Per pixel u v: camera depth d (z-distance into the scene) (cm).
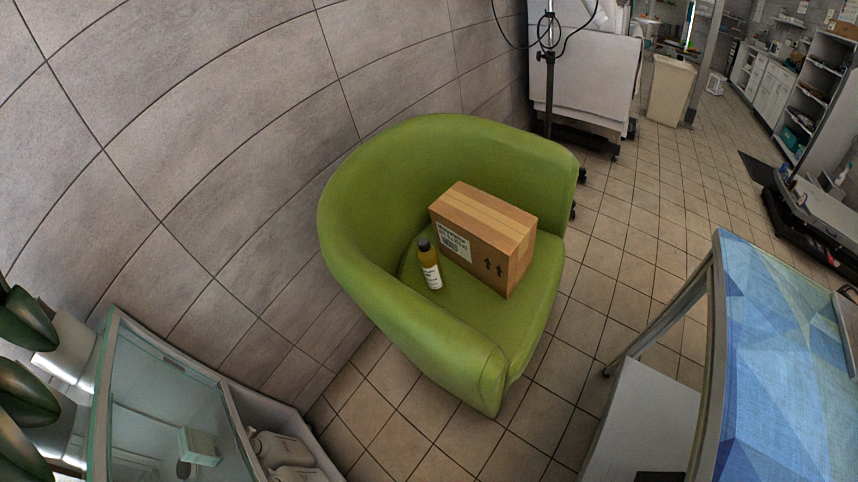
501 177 76.0
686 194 128.9
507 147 67.5
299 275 75.3
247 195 53.6
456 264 74.6
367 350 111.3
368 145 67.1
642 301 97.1
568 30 108.6
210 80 36.0
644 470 45.0
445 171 82.4
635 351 63.9
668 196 131.3
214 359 55.1
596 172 157.3
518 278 64.5
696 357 73.8
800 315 16.7
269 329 70.5
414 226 88.8
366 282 41.7
